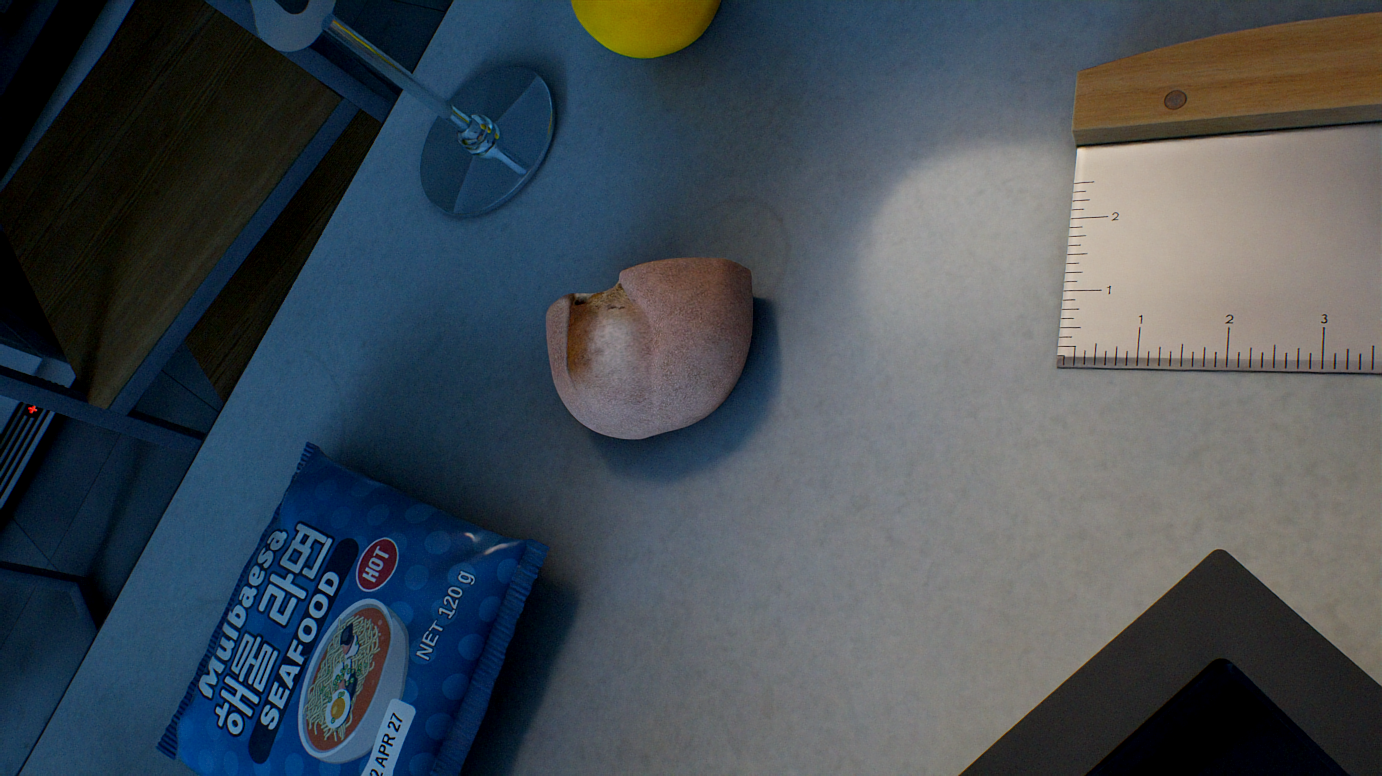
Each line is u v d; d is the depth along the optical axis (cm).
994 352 36.5
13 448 202.0
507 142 51.8
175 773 49.4
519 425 46.1
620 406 39.6
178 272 117.2
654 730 38.1
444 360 49.8
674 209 45.9
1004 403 35.7
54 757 54.2
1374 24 32.1
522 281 49.0
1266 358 32.0
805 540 37.6
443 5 192.7
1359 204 31.8
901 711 34.0
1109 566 32.4
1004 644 33.1
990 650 33.3
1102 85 36.1
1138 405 33.5
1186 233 34.1
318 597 43.6
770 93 45.4
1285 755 28.5
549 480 44.3
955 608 34.2
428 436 48.6
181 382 193.8
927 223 39.5
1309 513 30.2
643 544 40.9
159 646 53.0
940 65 41.5
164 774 49.7
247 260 150.7
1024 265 37.0
